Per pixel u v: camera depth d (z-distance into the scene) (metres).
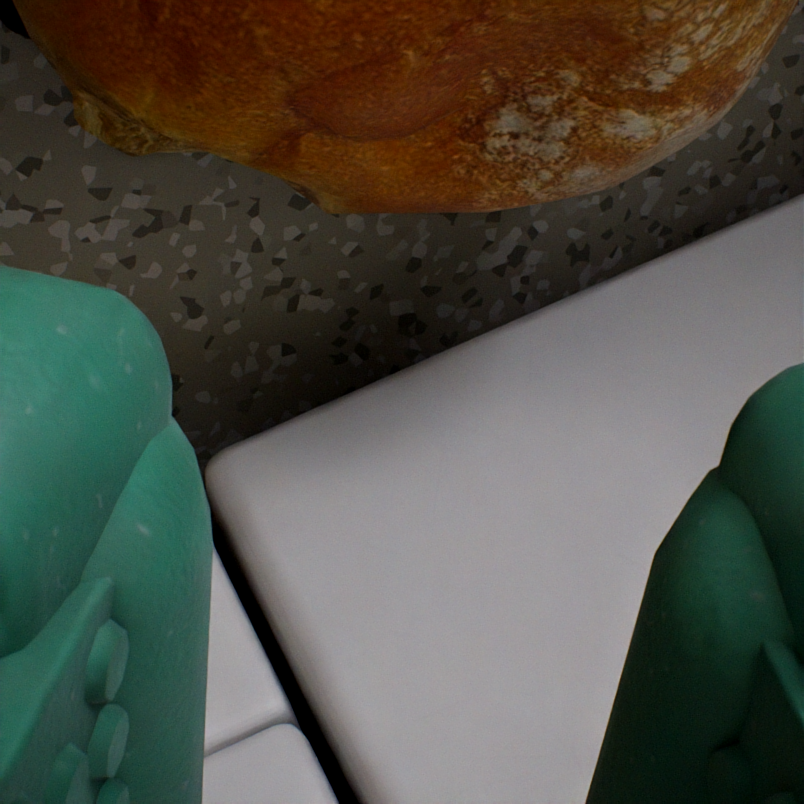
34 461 0.052
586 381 0.215
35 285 0.056
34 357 0.054
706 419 0.205
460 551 0.197
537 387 0.216
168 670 0.060
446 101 0.162
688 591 0.060
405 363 0.244
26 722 0.050
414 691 0.182
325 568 0.199
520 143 0.169
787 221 0.232
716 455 0.200
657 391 0.211
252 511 0.210
